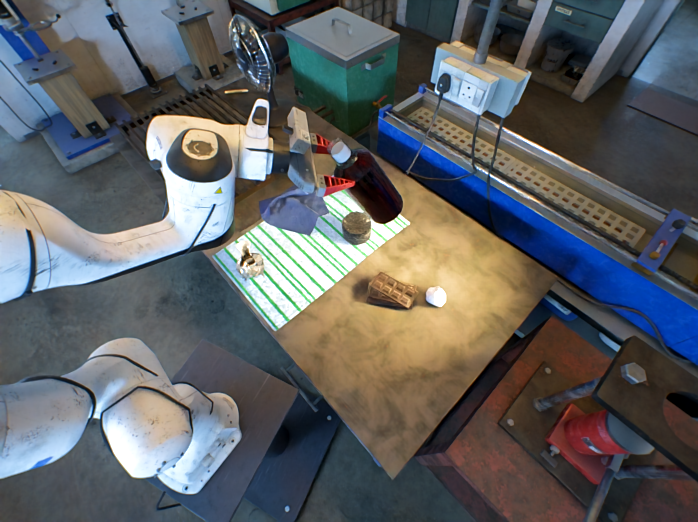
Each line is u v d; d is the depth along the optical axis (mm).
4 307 1866
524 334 1510
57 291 1917
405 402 825
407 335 919
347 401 828
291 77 3144
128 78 2910
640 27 2614
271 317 951
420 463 1416
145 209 2254
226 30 3223
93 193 2345
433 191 1489
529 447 908
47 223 334
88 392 469
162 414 523
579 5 2480
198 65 2841
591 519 734
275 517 1323
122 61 2807
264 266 1046
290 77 3144
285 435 1410
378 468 1419
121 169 2477
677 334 1023
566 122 2703
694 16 3711
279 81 3108
